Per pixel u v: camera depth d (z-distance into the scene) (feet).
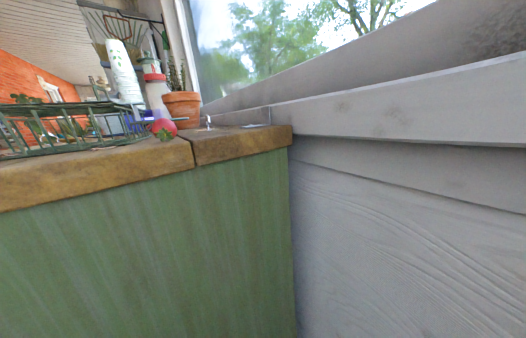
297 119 0.716
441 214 0.474
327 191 0.796
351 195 0.693
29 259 0.453
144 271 0.598
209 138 0.572
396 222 0.574
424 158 0.455
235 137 0.614
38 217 0.442
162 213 0.585
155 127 0.570
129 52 3.815
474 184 0.397
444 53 0.462
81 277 0.514
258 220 0.811
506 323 0.439
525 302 0.407
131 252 0.564
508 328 0.439
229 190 0.697
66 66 16.900
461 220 0.446
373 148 0.555
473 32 0.422
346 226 0.752
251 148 0.657
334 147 0.678
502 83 0.299
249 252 0.827
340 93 0.532
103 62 3.553
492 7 0.400
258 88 1.233
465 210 0.436
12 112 0.616
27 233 0.440
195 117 1.533
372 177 0.580
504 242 0.403
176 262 0.650
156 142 0.615
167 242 0.616
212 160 0.590
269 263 0.917
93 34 4.475
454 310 0.510
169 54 3.620
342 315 0.921
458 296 0.493
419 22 0.487
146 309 0.632
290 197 1.067
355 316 0.842
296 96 0.935
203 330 0.788
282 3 1.030
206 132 0.838
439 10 0.456
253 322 0.955
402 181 0.509
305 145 0.813
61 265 0.485
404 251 0.576
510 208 0.369
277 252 0.930
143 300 0.619
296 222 1.077
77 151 0.556
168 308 0.676
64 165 0.408
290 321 1.145
